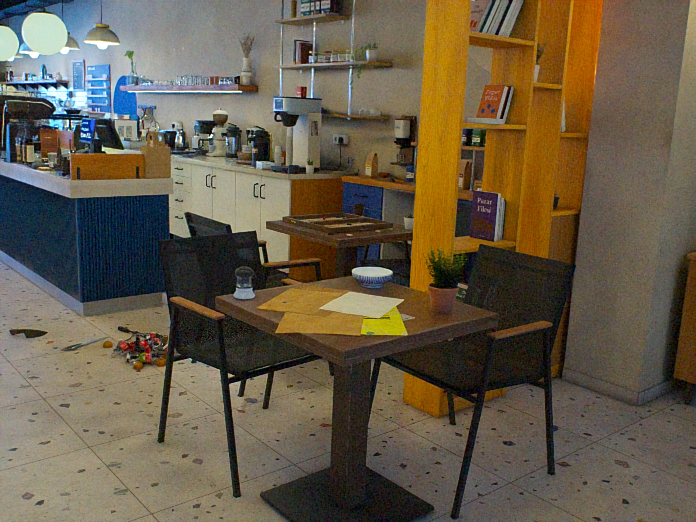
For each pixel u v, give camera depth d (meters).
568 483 2.719
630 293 3.474
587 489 2.680
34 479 2.584
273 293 2.454
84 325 4.416
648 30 3.277
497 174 3.447
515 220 3.391
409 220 3.978
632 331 3.485
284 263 3.409
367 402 2.410
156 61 8.681
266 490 2.576
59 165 5.097
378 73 5.619
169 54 8.393
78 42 10.676
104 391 3.408
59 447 2.833
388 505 2.474
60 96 11.518
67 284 4.737
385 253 5.344
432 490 2.625
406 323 2.162
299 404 3.352
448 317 2.247
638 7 3.303
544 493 2.638
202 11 7.688
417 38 5.254
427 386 3.293
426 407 3.312
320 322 2.119
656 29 3.248
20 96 5.769
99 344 4.076
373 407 3.354
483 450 2.962
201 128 7.377
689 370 3.461
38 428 2.991
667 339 3.596
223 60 7.446
